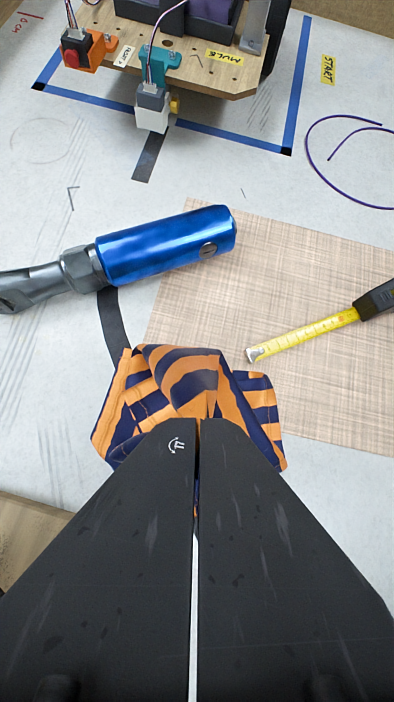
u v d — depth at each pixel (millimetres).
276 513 62
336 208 293
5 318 220
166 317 233
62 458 195
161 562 51
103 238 203
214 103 320
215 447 84
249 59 263
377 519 206
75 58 217
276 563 51
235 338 235
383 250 281
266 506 64
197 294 243
